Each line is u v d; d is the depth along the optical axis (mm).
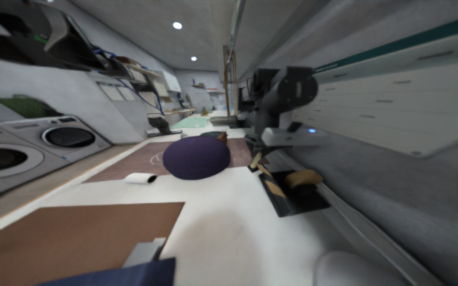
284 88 108
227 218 178
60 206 193
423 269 123
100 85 1296
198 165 223
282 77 114
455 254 117
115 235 153
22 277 116
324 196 216
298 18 242
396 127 147
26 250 137
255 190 235
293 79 107
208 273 122
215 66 3184
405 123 140
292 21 262
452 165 114
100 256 132
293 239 152
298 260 132
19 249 138
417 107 130
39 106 1240
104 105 1415
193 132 643
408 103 136
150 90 497
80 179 260
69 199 209
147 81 477
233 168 309
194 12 1220
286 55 369
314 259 133
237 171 296
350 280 110
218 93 4237
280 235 157
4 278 115
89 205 195
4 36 148
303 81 109
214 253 138
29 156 1054
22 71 1074
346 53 198
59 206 193
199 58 2581
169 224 167
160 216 178
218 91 4044
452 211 117
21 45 157
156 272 115
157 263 121
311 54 271
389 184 161
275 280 118
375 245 143
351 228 166
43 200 206
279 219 178
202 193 225
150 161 330
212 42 1854
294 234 158
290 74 106
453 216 117
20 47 157
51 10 145
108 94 1377
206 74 3710
